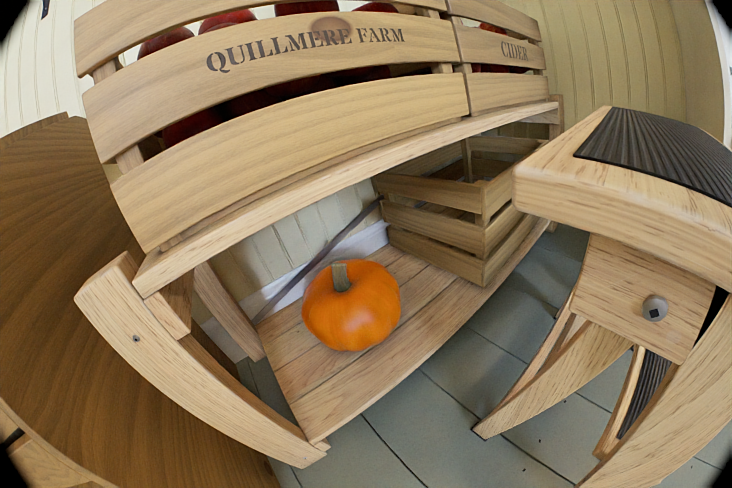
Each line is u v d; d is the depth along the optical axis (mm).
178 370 177
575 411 296
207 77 144
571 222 70
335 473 334
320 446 346
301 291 681
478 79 336
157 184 149
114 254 271
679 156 52
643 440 57
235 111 224
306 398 405
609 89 420
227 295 514
